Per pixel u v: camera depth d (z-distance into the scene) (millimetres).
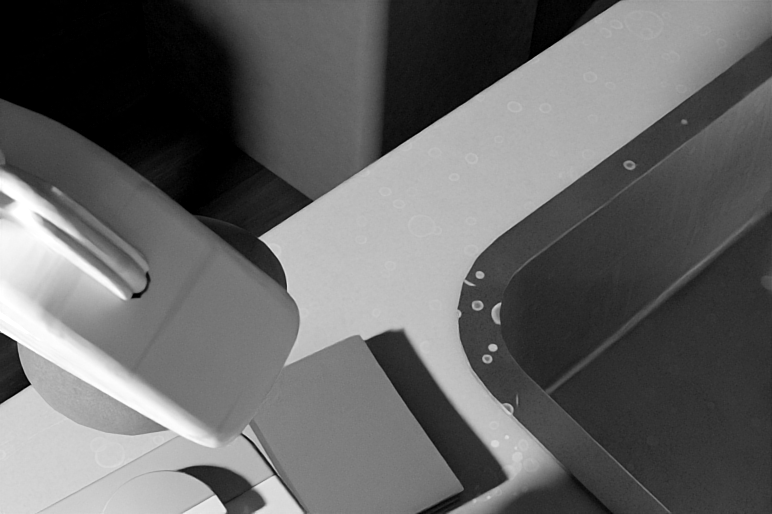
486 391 654
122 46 1899
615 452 793
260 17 1576
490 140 754
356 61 1511
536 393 653
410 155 742
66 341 253
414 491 597
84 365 261
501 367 660
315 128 1645
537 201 731
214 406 276
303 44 1555
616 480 627
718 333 853
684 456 796
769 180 896
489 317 678
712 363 839
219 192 1762
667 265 848
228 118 1761
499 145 752
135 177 262
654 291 857
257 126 1727
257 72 1651
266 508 401
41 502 590
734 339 852
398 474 602
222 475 408
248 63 1651
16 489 592
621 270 798
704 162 797
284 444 608
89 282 255
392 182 729
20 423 614
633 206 758
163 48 1759
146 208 263
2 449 604
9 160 258
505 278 693
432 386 654
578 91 783
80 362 260
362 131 1592
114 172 259
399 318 676
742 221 903
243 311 279
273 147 1733
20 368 1564
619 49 806
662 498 777
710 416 815
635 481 628
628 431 803
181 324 268
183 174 1774
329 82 1568
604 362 832
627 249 787
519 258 702
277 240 698
